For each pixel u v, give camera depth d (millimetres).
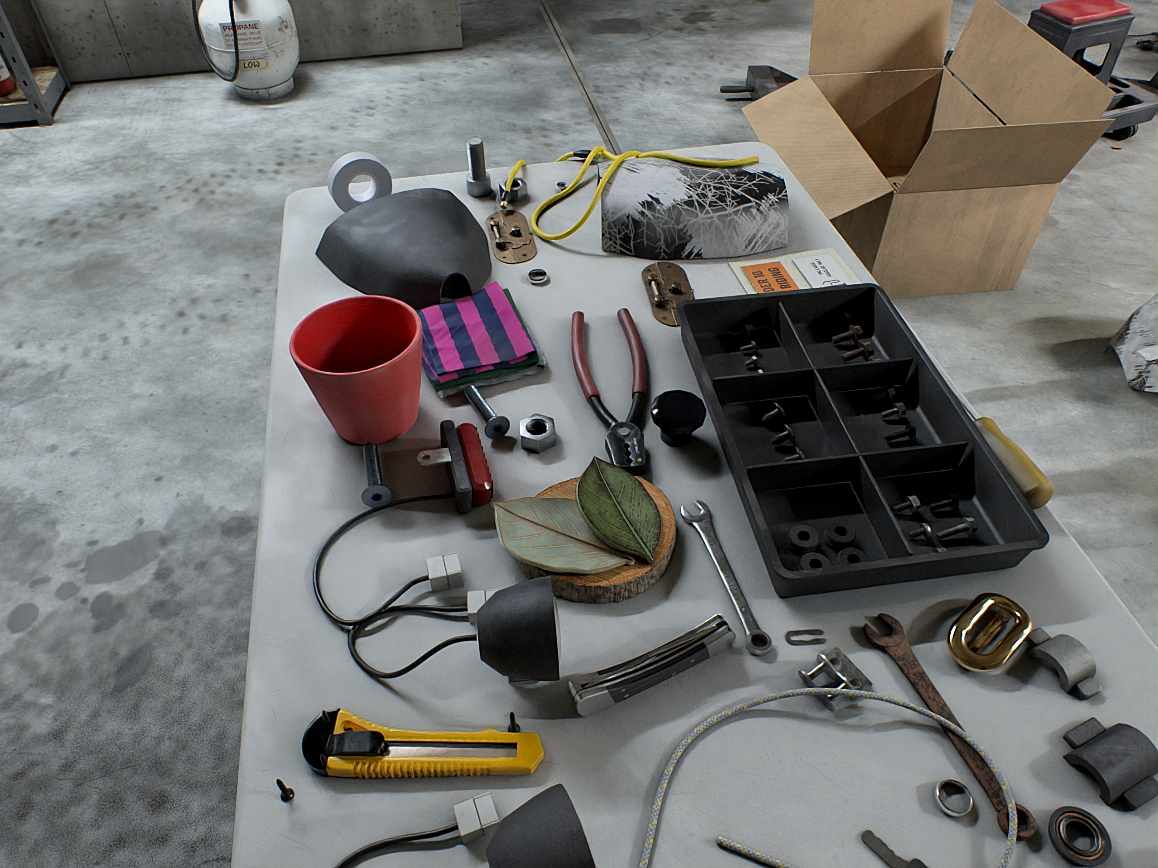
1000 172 1850
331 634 605
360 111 2875
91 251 2288
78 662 1415
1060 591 625
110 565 1555
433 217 913
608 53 3205
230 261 2247
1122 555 1548
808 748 543
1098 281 2148
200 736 1322
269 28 2762
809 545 641
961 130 1706
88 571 1546
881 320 817
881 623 607
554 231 975
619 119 2813
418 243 877
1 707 1359
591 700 543
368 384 669
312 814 517
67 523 1625
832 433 722
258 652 596
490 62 3156
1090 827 500
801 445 729
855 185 1949
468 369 777
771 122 2257
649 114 2837
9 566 1555
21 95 2810
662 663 566
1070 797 519
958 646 578
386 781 531
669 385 788
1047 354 1949
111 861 1193
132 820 1233
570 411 765
